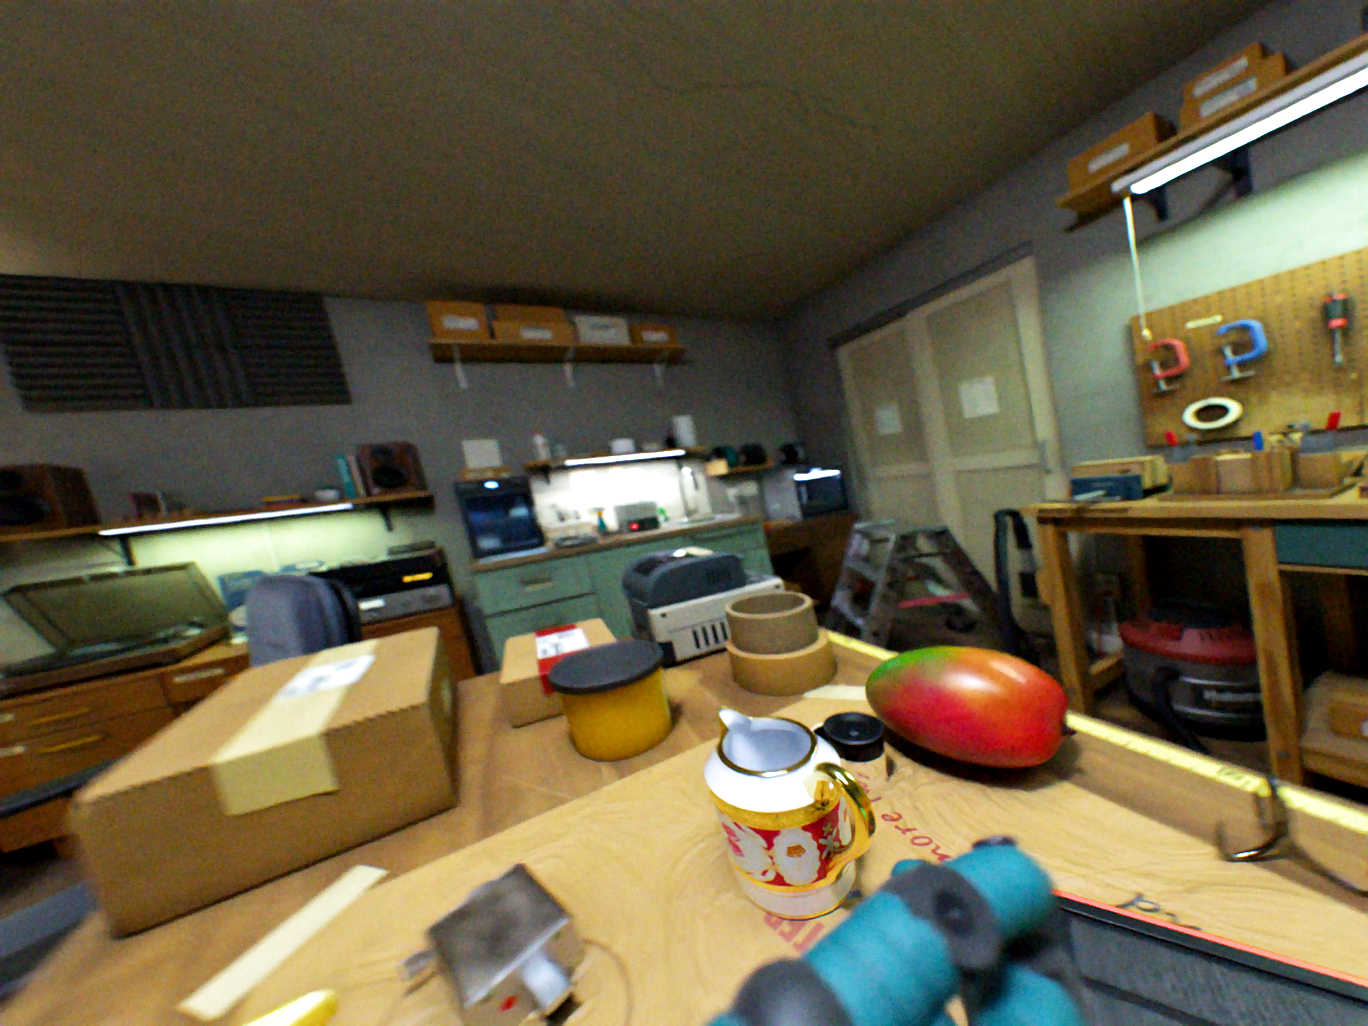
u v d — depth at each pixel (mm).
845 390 2690
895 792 274
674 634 509
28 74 927
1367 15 959
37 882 1247
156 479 1708
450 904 236
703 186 1546
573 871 246
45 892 1205
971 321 1949
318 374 1909
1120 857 214
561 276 2037
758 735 261
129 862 240
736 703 409
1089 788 259
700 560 526
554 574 1812
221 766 258
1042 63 1220
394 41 954
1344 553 857
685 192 1565
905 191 1726
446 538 2130
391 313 2053
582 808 296
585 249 1842
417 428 2088
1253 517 929
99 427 1647
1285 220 1184
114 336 1652
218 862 256
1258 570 964
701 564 526
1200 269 1332
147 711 1368
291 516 1881
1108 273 1510
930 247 2001
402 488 1871
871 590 2810
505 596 1730
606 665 370
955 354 2043
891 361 2379
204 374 1742
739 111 1250
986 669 282
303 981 205
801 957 77
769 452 2965
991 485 2042
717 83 1154
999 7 1049
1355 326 1118
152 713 1372
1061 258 1609
